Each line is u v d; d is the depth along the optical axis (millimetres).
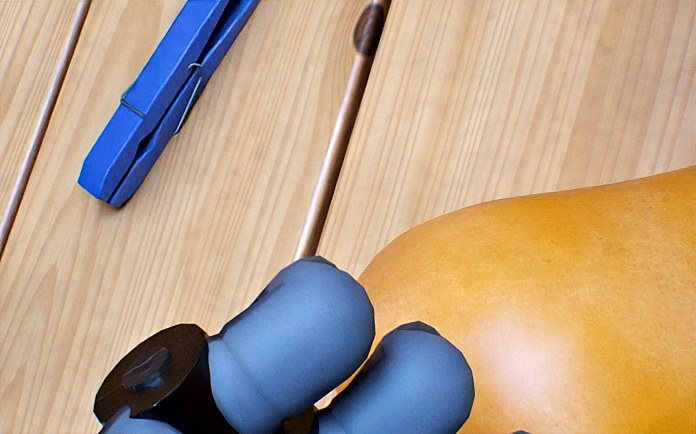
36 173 291
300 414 102
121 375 93
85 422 256
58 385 263
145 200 267
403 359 99
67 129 290
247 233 248
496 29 230
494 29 231
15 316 278
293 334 89
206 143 263
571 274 142
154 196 266
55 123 293
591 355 136
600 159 209
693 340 139
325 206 243
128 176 265
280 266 240
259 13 267
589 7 221
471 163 224
